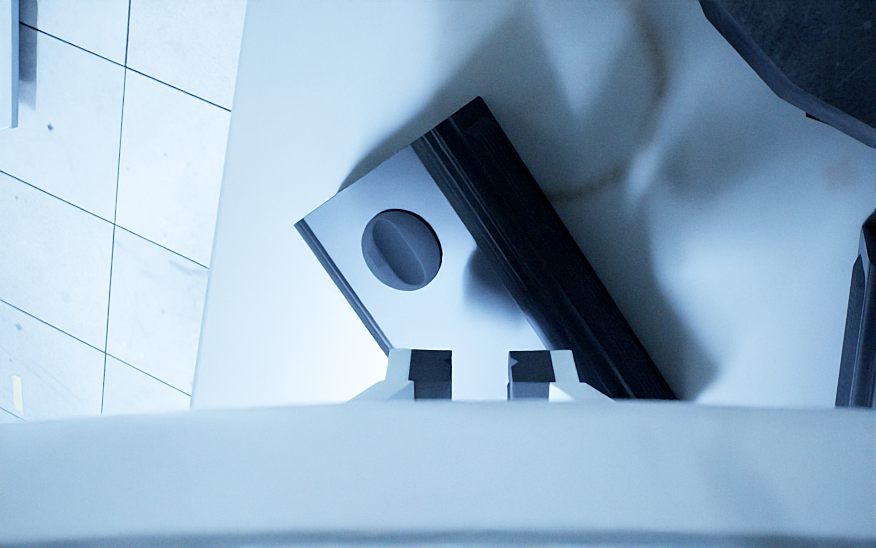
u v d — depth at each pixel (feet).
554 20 0.683
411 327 0.733
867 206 0.654
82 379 5.711
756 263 0.704
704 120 0.672
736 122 0.664
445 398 0.599
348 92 0.779
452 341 0.723
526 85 0.714
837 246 0.674
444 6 0.712
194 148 4.560
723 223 0.700
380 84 0.763
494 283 0.684
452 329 0.718
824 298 0.695
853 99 0.503
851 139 0.638
